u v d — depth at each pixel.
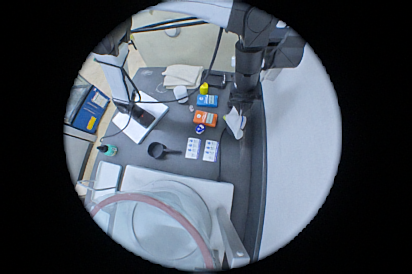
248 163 0.392
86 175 1.103
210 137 0.430
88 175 1.104
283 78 0.268
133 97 0.348
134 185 0.315
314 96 0.164
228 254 0.120
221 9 0.093
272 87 0.329
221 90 0.511
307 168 0.164
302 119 0.193
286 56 0.139
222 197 0.302
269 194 0.265
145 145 0.422
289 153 0.222
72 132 0.925
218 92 0.506
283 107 0.264
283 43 0.122
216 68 0.609
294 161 0.202
